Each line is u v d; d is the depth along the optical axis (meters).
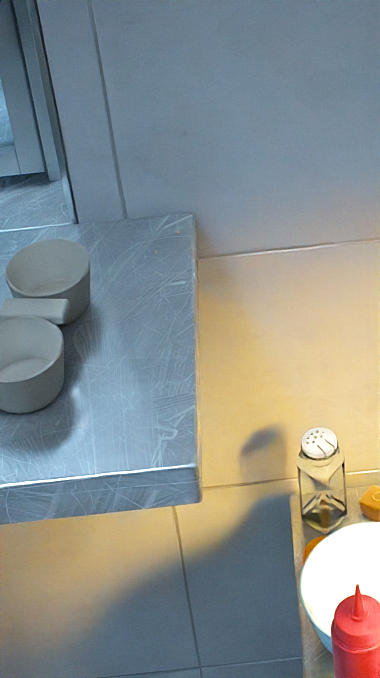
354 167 1.342
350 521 1.516
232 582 1.698
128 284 1.270
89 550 1.645
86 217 1.355
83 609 1.709
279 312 1.445
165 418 1.141
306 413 1.535
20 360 1.199
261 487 1.601
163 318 1.232
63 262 1.267
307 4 1.233
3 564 1.649
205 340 1.461
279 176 1.342
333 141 1.322
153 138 1.306
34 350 1.195
